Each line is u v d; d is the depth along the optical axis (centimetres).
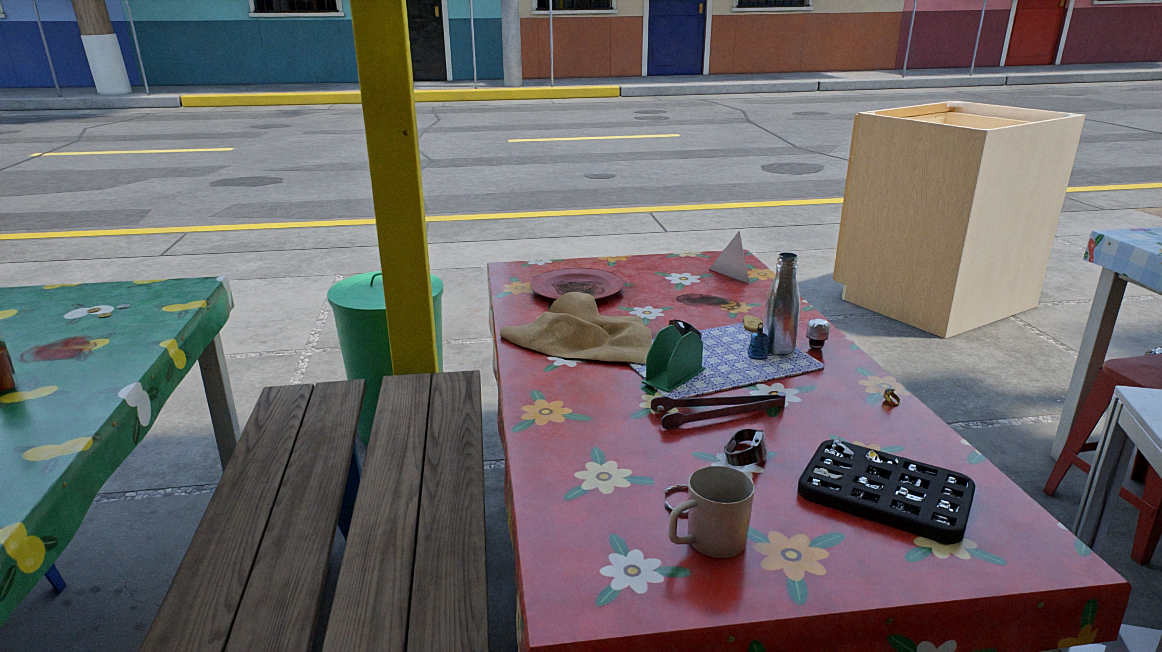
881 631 88.1
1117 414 137.6
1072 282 395.1
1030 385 293.2
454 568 137.7
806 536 98.7
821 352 148.9
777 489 108.0
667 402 127.7
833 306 368.2
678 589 90.1
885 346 326.3
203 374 193.5
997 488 107.9
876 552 95.8
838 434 121.3
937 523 97.8
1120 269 212.2
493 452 253.3
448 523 149.5
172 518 223.1
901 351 321.6
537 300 175.5
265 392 199.8
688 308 170.2
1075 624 92.0
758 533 99.3
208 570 138.1
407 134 190.0
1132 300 371.7
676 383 135.5
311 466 168.0
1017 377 299.3
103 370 144.5
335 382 204.4
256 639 123.2
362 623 126.1
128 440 133.6
